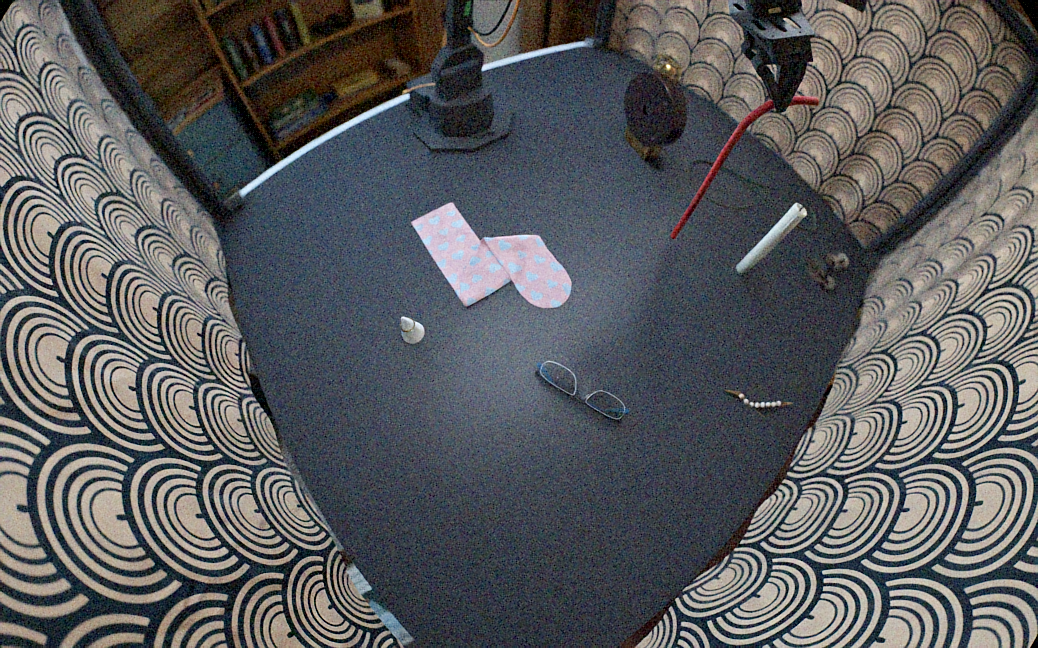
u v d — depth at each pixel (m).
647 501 0.373
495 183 0.558
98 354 0.140
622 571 0.340
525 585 0.335
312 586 0.252
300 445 0.389
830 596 0.150
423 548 0.349
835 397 0.398
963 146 0.181
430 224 0.519
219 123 0.725
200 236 0.433
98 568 0.056
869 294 0.481
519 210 0.534
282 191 0.565
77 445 0.088
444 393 0.423
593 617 0.317
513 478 0.385
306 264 0.495
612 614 0.317
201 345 0.324
